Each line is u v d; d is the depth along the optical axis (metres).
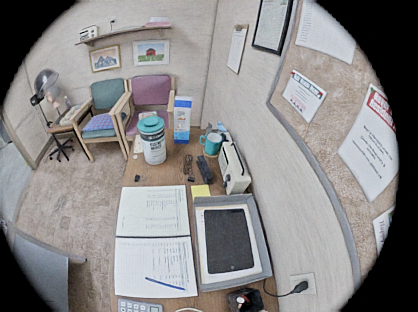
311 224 0.293
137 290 0.334
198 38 1.138
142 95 1.479
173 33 1.069
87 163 1.547
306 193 0.326
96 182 1.397
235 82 0.770
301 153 0.347
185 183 0.641
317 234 0.264
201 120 1.966
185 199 0.578
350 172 0.182
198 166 0.705
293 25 0.230
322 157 0.263
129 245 0.432
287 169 0.411
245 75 0.637
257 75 0.530
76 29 0.701
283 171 0.431
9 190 0.944
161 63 1.311
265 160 0.539
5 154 1.329
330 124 0.229
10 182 1.029
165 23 0.867
